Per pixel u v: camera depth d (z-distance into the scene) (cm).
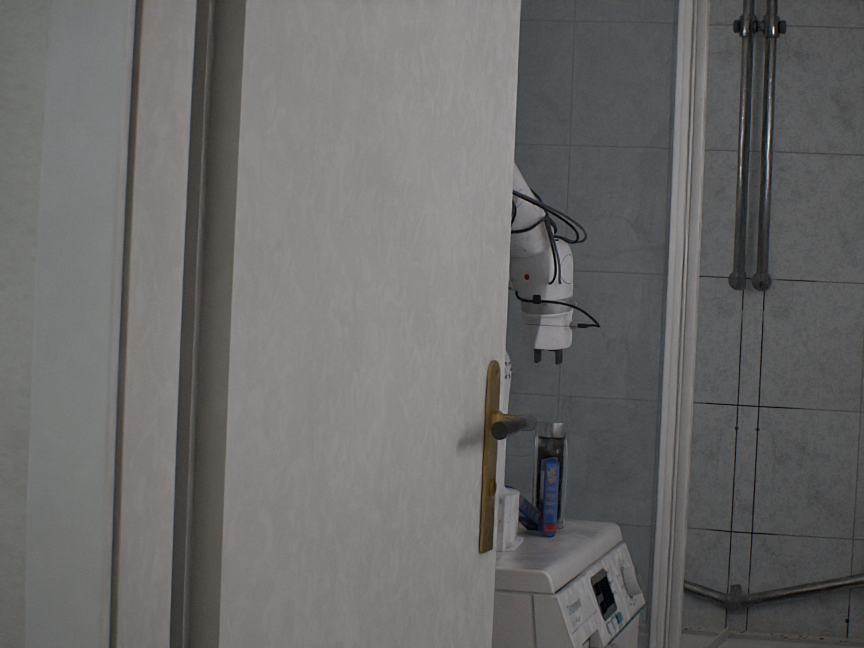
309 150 174.2
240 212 160.4
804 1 384.3
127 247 143.2
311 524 178.9
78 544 142.6
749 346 387.4
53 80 142.9
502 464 274.2
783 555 385.9
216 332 160.1
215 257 160.1
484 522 230.7
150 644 150.1
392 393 198.8
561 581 256.7
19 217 145.3
